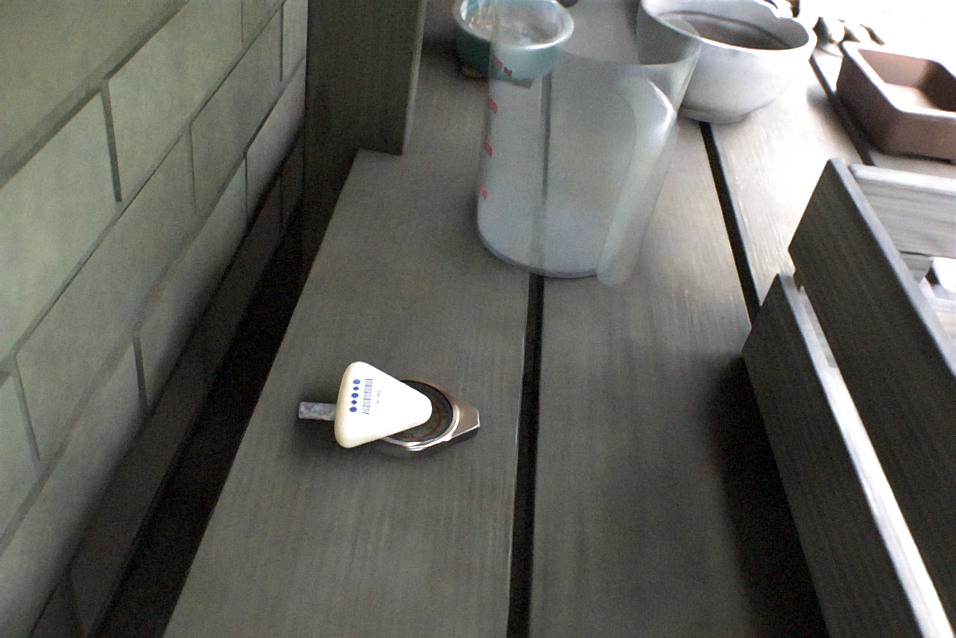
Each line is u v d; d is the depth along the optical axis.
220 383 0.679
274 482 0.396
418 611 0.357
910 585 0.328
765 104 0.747
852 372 0.385
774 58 0.701
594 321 0.523
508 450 0.432
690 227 0.624
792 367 0.446
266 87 0.696
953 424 0.310
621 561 0.391
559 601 0.370
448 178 0.628
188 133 0.534
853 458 0.377
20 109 0.332
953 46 1.592
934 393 0.324
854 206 0.405
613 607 0.372
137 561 0.551
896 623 0.327
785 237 0.632
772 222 0.646
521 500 0.631
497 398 0.460
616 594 0.377
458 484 0.411
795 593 0.391
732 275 0.584
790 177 0.707
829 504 0.389
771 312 0.482
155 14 0.452
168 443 0.592
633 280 0.563
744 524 0.418
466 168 0.643
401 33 0.587
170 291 0.537
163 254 0.524
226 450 0.626
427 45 0.809
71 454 0.431
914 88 0.859
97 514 0.487
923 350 0.334
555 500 0.412
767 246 0.619
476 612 0.360
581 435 0.448
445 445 0.423
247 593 0.352
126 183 0.444
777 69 0.709
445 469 0.417
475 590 0.368
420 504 0.399
